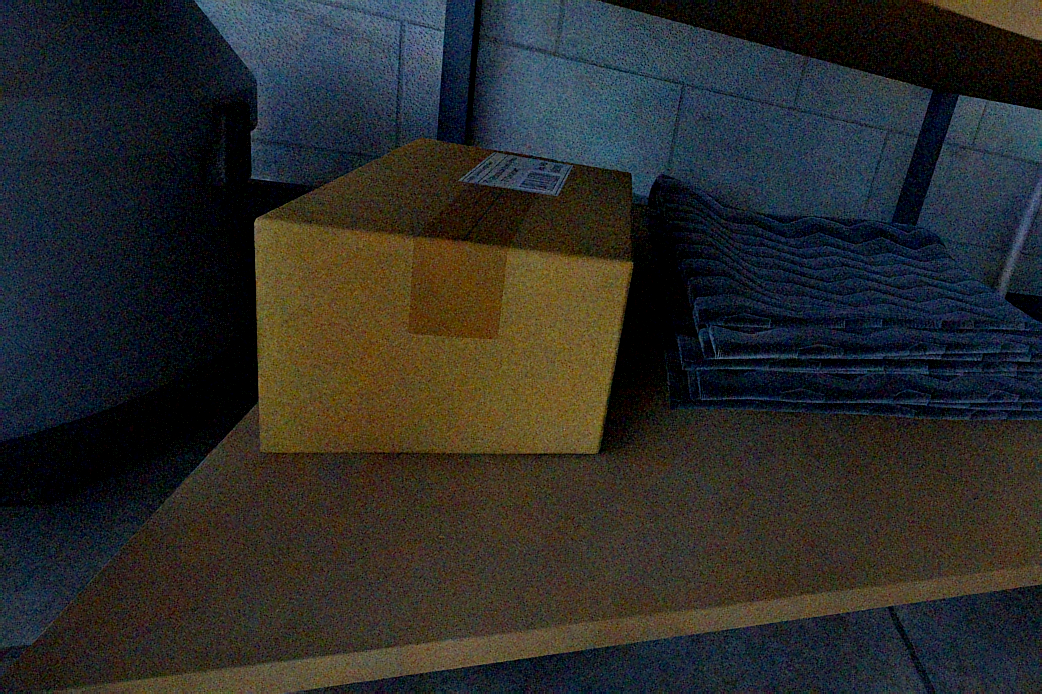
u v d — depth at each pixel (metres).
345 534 0.257
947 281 0.719
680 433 0.381
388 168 0.358
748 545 0.305
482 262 0.283
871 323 0.446
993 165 1.109
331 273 0.267
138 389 0.427
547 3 0.777
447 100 0.723
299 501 0.268
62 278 0.368
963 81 0.552
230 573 0.230
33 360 0.368
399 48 0.743
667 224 0.628
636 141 0.880
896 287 0.650
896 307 0.581
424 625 0.229
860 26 0.308
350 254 0.266
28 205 0.345
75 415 0.396
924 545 0.336
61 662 0.191
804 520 0.332
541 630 0.238
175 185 0.417
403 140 0.781
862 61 0.641
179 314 0.444
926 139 0.970
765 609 0.278
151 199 0.403
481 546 0.268
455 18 0.695
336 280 0.268
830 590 0.291
